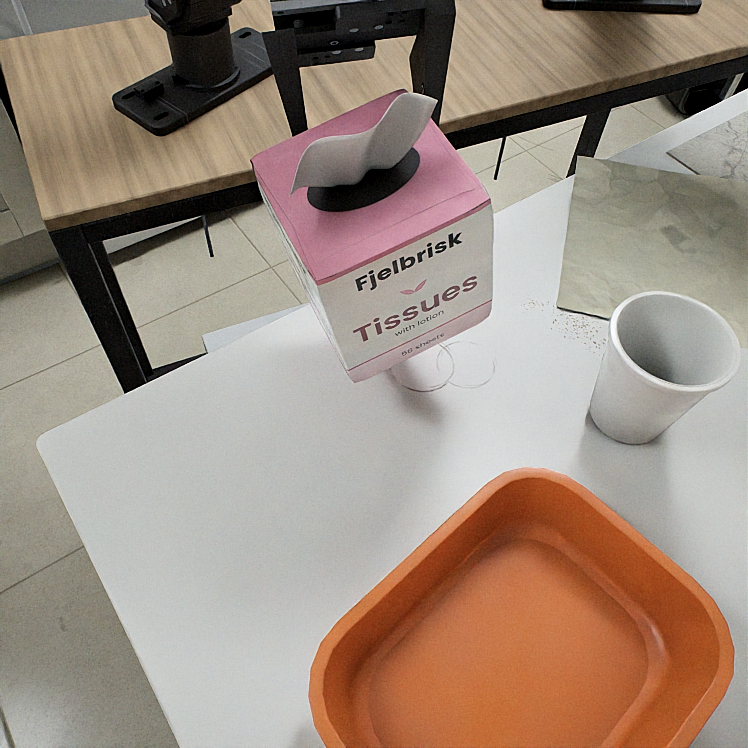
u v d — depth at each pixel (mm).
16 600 1147
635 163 711
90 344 1453
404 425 520
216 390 532
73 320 1488
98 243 970
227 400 527
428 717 403
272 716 403
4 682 1076
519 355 563
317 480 491
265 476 491
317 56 456
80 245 634
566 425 526
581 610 442
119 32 769
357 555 460
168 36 667
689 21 830
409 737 396
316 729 361
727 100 780
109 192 620
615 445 517
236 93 711
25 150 648
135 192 622
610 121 1976
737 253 638
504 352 564
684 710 379
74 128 670
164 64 738
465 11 826
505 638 430
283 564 455
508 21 817
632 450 515
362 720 399
